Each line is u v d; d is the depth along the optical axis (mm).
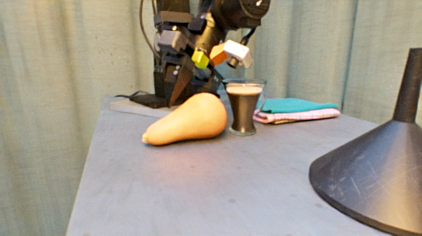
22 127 708
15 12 624
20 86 665
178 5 505
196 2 804
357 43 492
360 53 488
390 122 207
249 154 303
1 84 666
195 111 326
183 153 307
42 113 700
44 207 765
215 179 244
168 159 290
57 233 797
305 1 612
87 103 757
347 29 534
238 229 174
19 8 625
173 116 329
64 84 702
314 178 226
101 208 199
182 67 316
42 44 661
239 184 234
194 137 338
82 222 183
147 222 182
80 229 175
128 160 288
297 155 299
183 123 324
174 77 326
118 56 737
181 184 235
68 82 712
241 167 269
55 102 705
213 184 234
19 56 649
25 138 718
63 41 688
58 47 676
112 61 734
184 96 547
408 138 192
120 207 200
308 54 620
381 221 169
